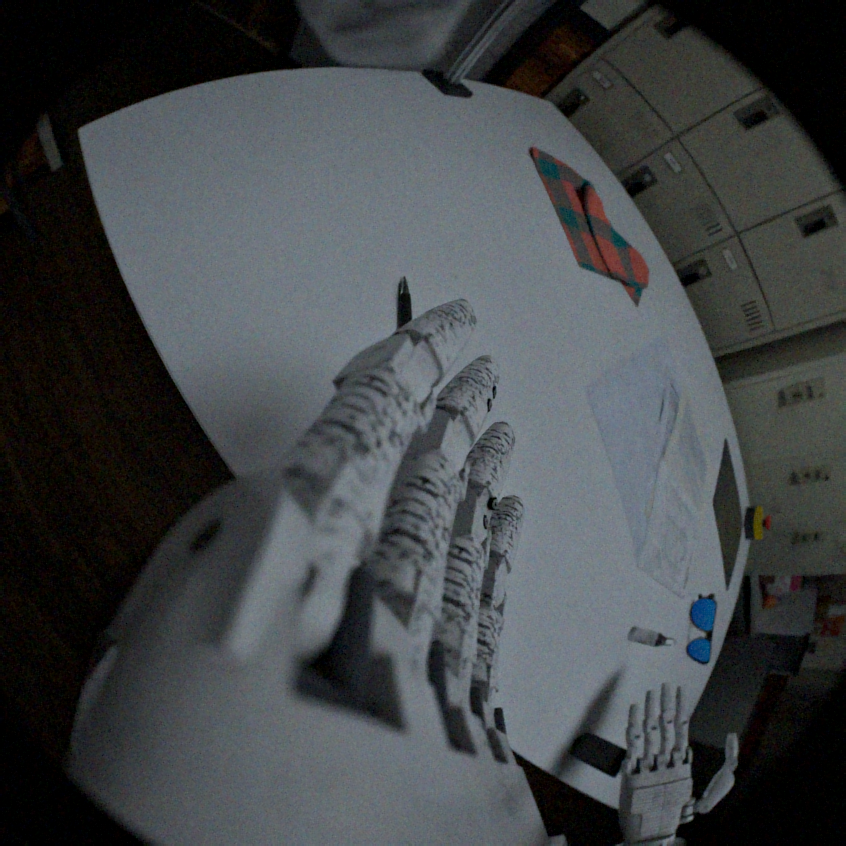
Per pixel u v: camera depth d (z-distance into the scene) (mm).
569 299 328
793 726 1181
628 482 329
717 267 595
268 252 191
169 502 713
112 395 669
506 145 348
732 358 718
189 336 164
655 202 615
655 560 345
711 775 553
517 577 241
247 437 173
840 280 316
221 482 785
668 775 152
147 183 152
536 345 288
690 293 699
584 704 263
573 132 504
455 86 317
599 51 396
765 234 437
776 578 893
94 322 651
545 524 261
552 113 484
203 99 172
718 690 791
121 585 609
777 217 391
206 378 166
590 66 450
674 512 381
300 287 198
